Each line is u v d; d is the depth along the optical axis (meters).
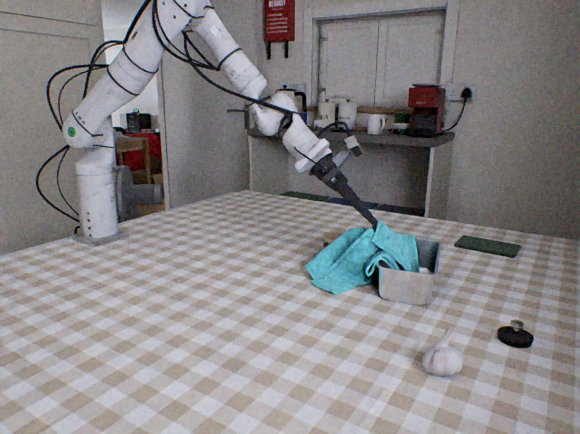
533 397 0.601
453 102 2.332
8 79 1.762
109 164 1.183
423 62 2.435
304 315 0.820
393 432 0.537
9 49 1.749
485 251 1.149
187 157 3.193
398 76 2.522
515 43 2.127
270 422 0.552
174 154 3.255
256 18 2.839
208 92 2.960
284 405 0.582
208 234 1.287
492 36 2.171
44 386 0.617
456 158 2.386
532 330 0.773
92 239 1.184
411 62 2.468
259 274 1.005
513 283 0.965
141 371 0.652
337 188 0.963
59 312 0.825
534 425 0.550
